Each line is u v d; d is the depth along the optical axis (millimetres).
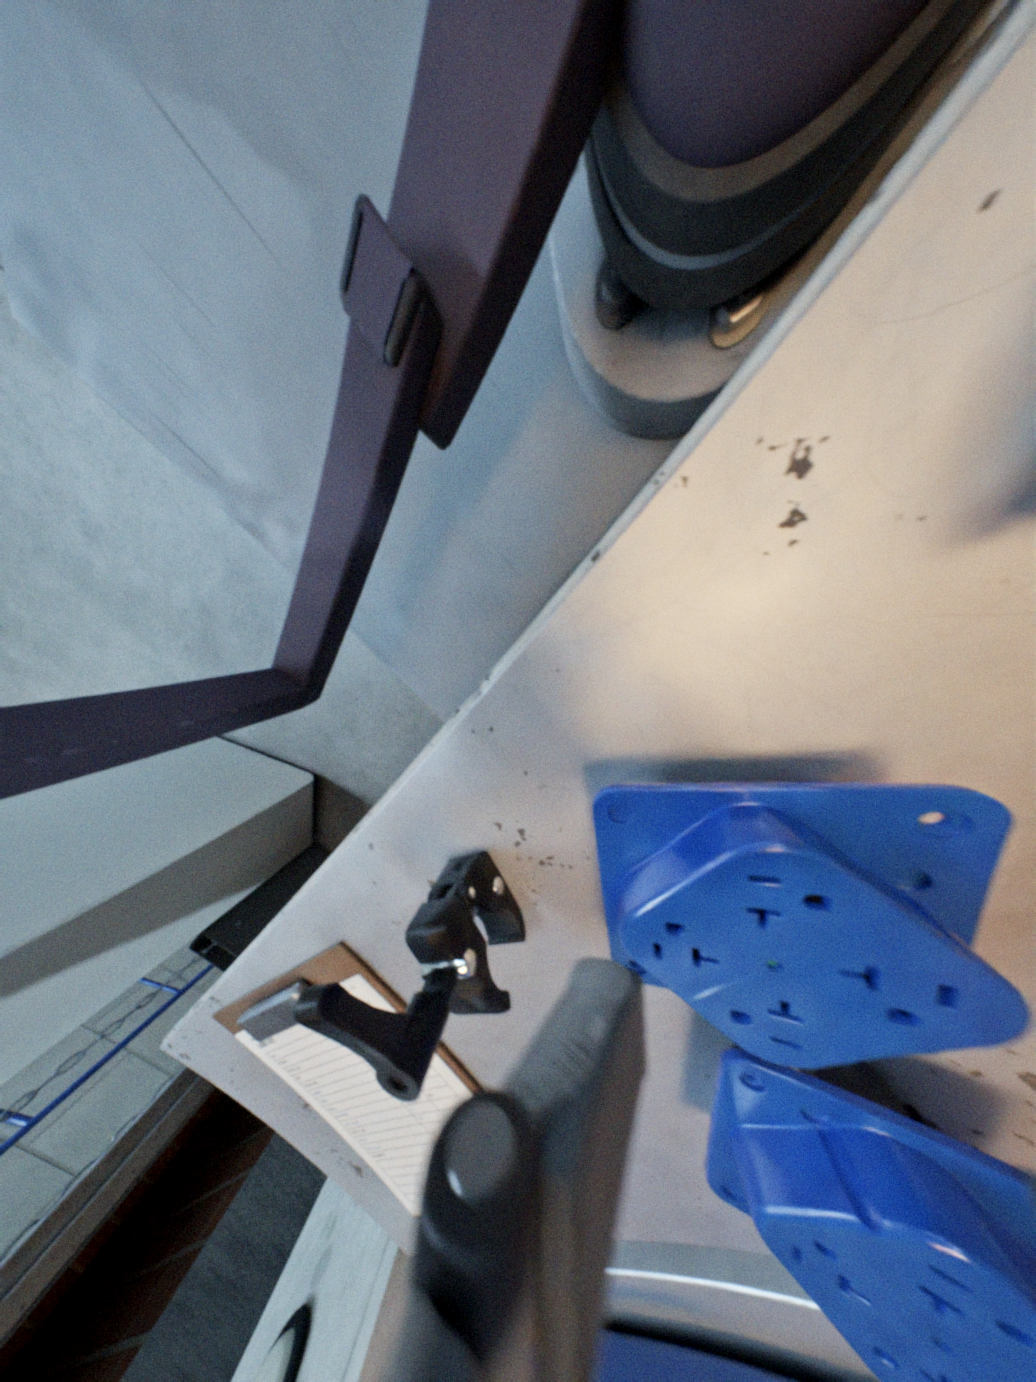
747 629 116
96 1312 1114
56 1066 1576
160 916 978
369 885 227
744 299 168
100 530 1146
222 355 284
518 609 296
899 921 92
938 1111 173
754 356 98
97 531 1150
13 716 128
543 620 135
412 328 132
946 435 93
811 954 103
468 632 316
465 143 128
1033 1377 137
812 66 116
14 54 261
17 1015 820
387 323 131
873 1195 140
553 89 121
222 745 1358
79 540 1180
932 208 85
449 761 170
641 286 162
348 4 215
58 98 261
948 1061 162
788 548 106
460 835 188
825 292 90
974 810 96
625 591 120
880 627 108
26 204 285
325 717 1232
